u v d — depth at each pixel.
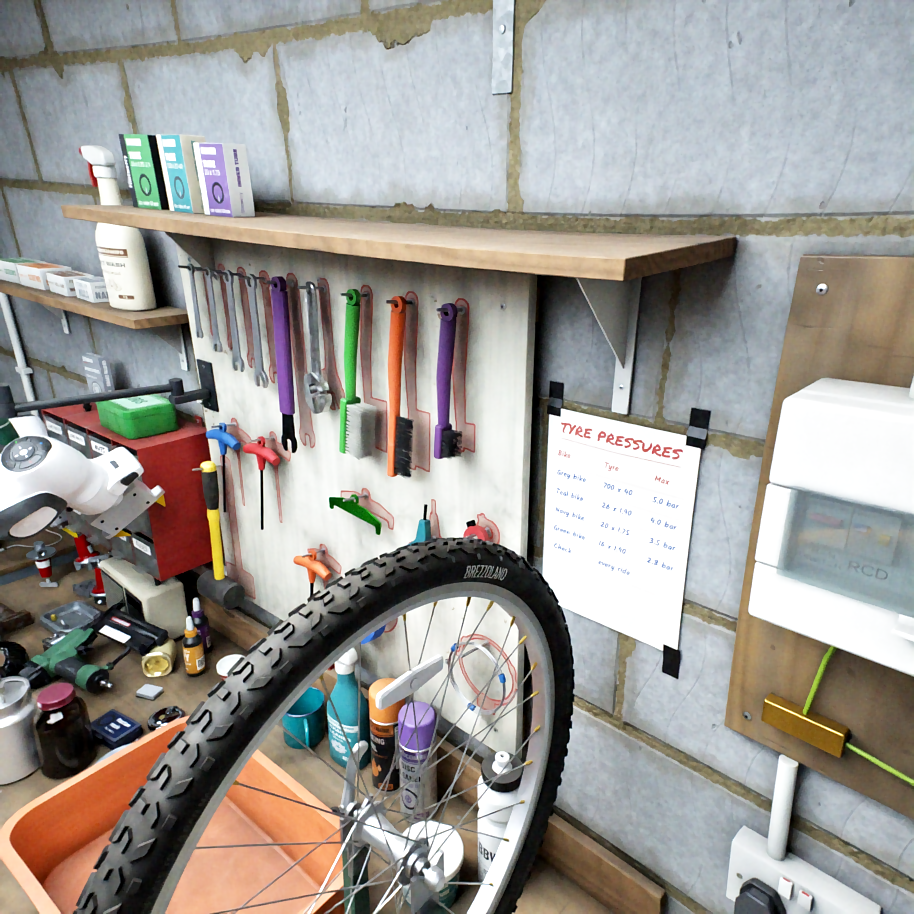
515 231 0.916
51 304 1.637
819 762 0.876
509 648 1.127
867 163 0.693
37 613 1.945
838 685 0.833
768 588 0.745
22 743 1.415
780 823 0.920
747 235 0.771
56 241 1.827
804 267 0.734
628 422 0.921
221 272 1.280
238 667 0.591
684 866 1.074
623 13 0.797
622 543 0.975
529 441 1.000
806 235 0.738
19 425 1.846
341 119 1.101
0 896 1.226
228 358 1.420
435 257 0.763
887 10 0.661
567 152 0.876
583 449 0.973
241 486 1.531
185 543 1.636
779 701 0.875
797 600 0.730
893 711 0.805
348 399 1.145
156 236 1.532
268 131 1.214
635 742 1.067
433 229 0.958
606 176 0.852
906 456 0.635
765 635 0.871
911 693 0.788
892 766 0.824
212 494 1.524
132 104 1.443
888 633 0.686
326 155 1.142
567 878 1.215
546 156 0.895
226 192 1.119
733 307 0.799
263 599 1.607
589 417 0.952
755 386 0.807
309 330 1.178
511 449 1.008
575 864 1.193
